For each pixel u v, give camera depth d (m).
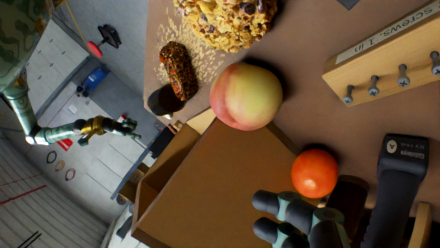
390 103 0.123
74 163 4.375
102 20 2.388
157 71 0.413
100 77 4.599
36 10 0.249
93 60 4.928
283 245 0.071
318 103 0.191
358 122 0.168
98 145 4.689
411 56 0.069
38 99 4.152
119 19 2.073
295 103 0.218
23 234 1.913
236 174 0.254
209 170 0.242
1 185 2.271
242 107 0.177
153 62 0.384
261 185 0.265
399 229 0.096
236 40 0.149
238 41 0.149
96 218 4.333
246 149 0.265
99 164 4.609
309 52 0.148
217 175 0.244
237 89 0.176
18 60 0.263
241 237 0.242
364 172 0.223
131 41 2.425
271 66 0.195
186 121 0.570
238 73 0.180
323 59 0.144
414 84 0.078
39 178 3.691
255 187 0.261
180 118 0.640
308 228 0.062
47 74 4.320
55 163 4.174
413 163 0.109
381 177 0.138
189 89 0.332
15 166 3.142
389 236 0.099
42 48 4.315
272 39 0.164
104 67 5.024
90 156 4.566
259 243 0.250
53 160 4.102
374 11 0.083
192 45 0.251
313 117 0.215
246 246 0.243
